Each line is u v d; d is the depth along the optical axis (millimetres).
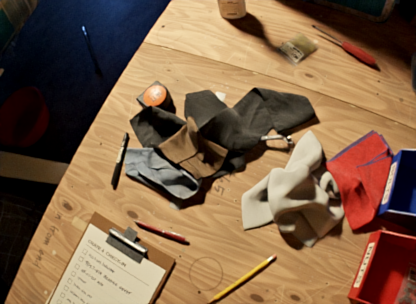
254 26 833
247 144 683
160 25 899
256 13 850
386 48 734
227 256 628
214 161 700
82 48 1889
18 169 1074
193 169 682
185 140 729
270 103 722
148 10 1899
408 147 632
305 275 584
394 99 680
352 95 705
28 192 1573
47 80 1850
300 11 827
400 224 565
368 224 593
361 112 685
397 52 724
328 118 696
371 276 550
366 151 643
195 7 902
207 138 688
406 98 674
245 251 625
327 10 813
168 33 880
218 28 853
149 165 733
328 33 783
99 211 717
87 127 1646
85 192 742
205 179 699
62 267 681
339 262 579
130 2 1968
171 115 739
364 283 548
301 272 587
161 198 701
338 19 795
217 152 681
